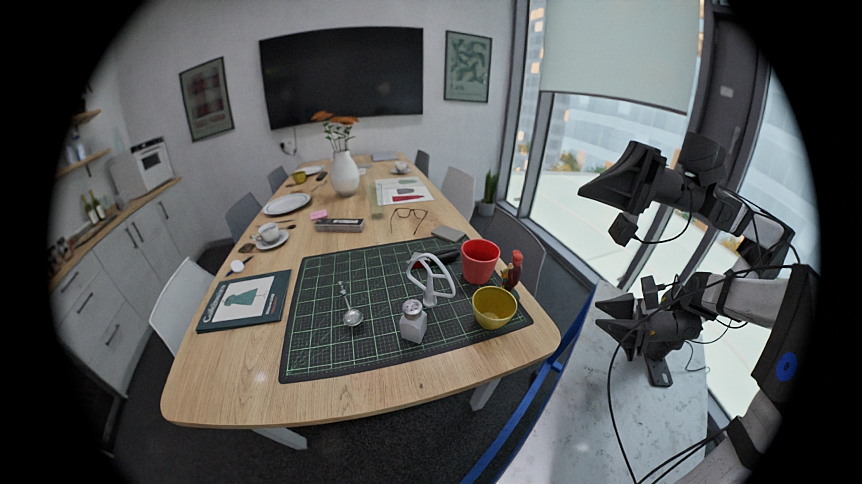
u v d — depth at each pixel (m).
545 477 0.258
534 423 0.350
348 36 1.371
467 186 1.326
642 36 0.677
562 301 1.535
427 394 0.382
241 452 0.652
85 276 0.453
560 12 1.094
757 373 0.072
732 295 0.157
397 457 0.773
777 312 0.073
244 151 1.665
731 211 0.178
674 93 0.674
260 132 1.632
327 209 1.023
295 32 1.238
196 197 1.676
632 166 0.236
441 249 0.761
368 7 1.291
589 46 1.038
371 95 1.740
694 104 0.606
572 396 0.374
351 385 0.388
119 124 0.806
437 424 0.903
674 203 0.231
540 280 1.725
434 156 2.323
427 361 0.439
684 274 0.879
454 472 0.725
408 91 1.808
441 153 2.324
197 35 0.858
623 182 0.261
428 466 0.746
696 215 0.772
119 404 0.481
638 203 0.245
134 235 0.930
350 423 0.881
